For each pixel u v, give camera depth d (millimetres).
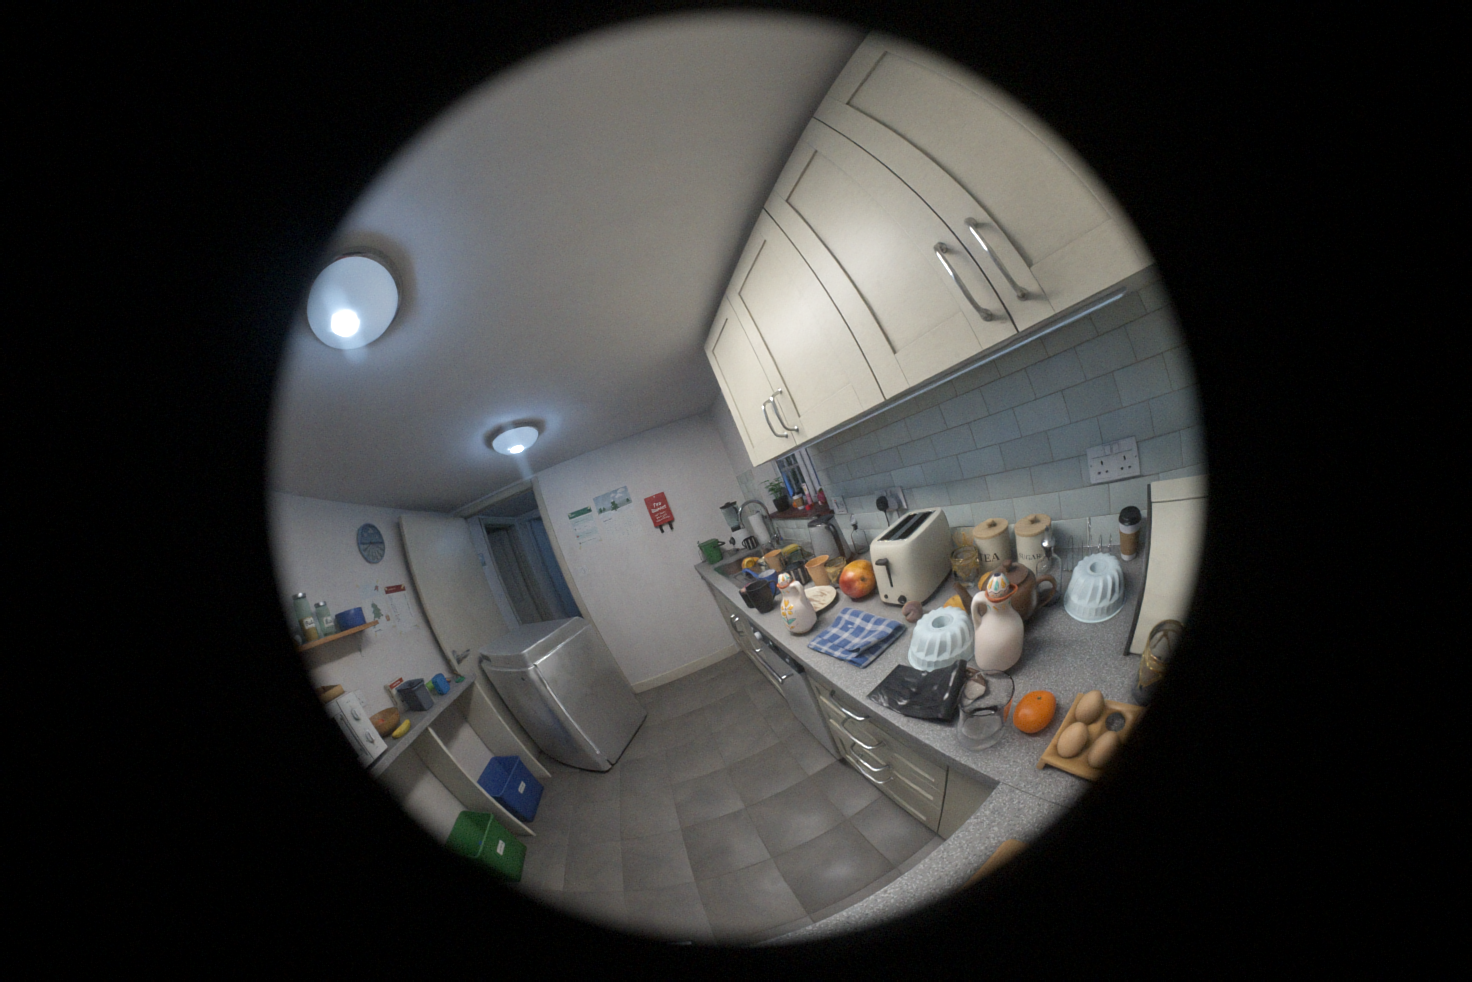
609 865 320
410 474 901
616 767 1077
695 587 2327
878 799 539
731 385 1212
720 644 2303
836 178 348
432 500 1332
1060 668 178
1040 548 394
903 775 390
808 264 553
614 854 397
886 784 487
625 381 1403
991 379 514
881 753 464
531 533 3372
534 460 1807
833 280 512
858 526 1263
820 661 600
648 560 2254
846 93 161
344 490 495
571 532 2104
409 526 1052
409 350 406
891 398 546
